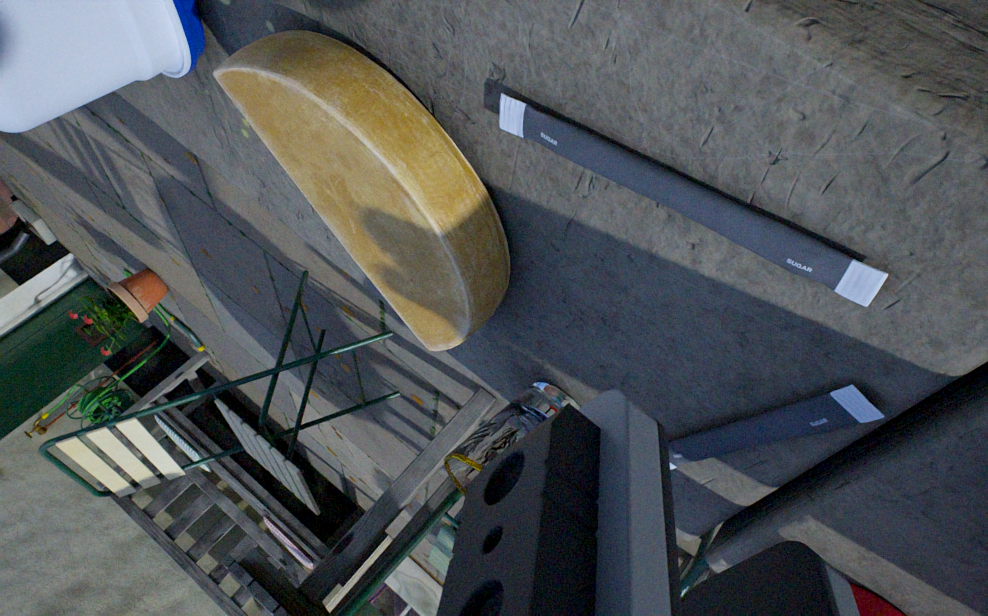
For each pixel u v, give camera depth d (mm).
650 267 221
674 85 171
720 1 151
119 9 271
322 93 224
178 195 2536
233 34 295
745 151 170
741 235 179
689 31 159
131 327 5367
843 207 163
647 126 184
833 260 169
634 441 76
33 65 261
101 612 4150
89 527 4368
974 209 144
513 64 201
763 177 172
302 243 2057
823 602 84
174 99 385
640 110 182
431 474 1777
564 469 71
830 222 168
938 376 178
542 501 66
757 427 230
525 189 236
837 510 239
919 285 164
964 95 140
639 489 70
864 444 235
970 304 159
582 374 295
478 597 65
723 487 281
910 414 215
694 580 1174
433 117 235
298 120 239
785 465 245
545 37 187
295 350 2949
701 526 317
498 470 78
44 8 253
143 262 3771
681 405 262
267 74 232
